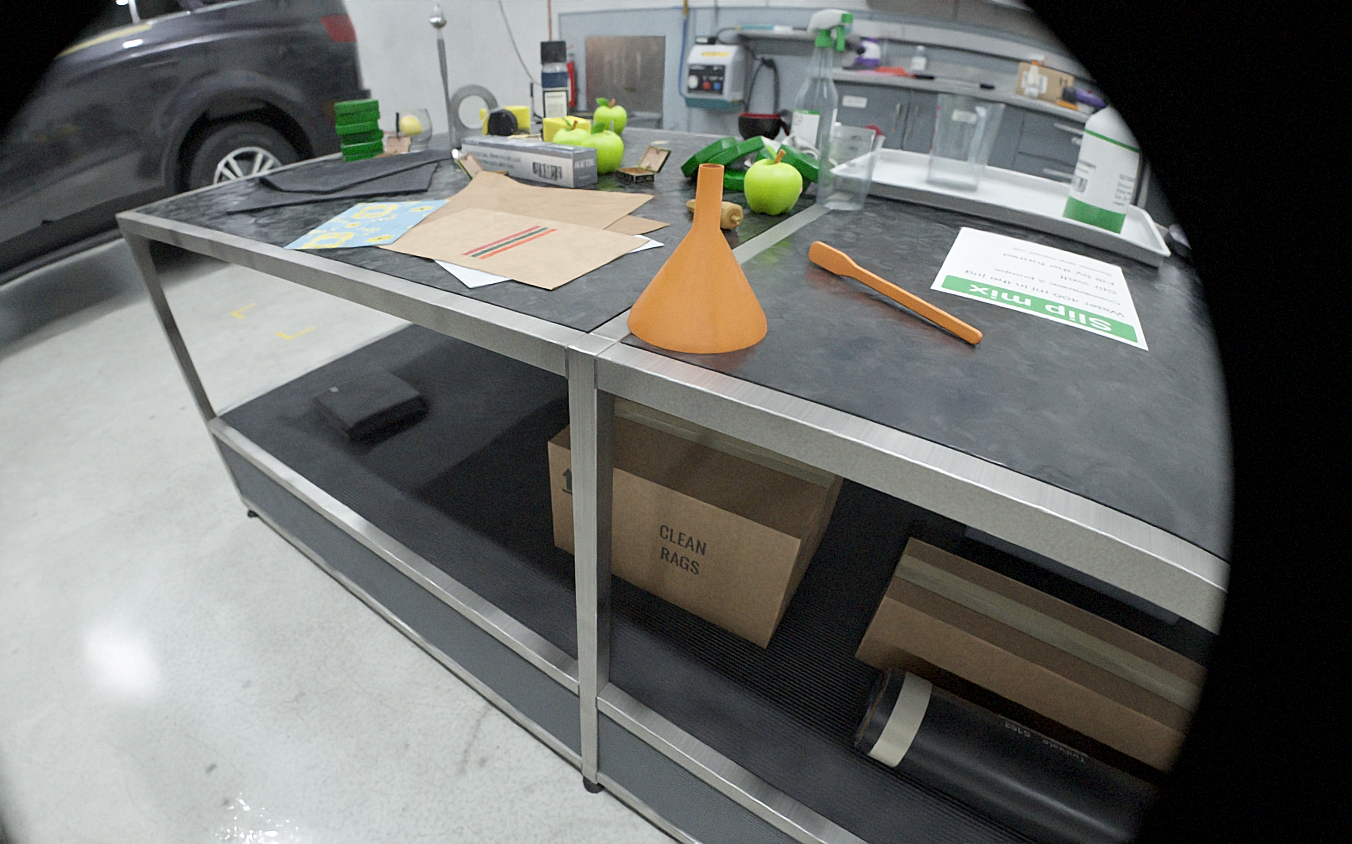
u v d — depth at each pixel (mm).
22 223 2412
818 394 398
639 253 645
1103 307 525
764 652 817
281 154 3335
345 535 1119
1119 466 326
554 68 1223
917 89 2703
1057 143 2415
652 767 798
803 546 731
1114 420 366
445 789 991
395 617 1183
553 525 966
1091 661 615
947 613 689
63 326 2868
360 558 1135
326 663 1200
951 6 2785
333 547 1218
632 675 798
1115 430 356
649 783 833
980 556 936
